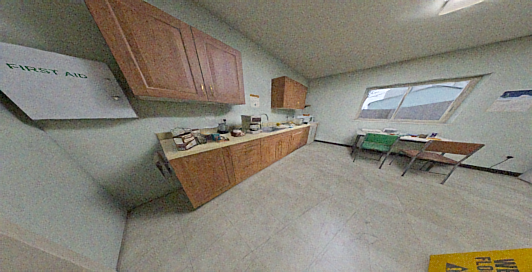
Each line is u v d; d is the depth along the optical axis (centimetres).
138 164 96.4
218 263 65.3
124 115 74.1
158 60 68.2
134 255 68.6
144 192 105.6
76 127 69.6
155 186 110.9
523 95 139.9
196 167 83.9
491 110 156.0
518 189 133.0
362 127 260.2
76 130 69.9
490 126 160.4
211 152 89.5
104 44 68.2
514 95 143.2
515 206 108.2
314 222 90.4
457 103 178.9
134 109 82.6
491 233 83.3
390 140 162.1
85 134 72.7
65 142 68.4
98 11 50.1
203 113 124.1
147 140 96.1
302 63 203.6
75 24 60.3
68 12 58.1
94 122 73.8
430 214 98.7
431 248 73.6
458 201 113.8
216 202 109.7
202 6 95.9
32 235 38.5
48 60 52.1
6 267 35.3
